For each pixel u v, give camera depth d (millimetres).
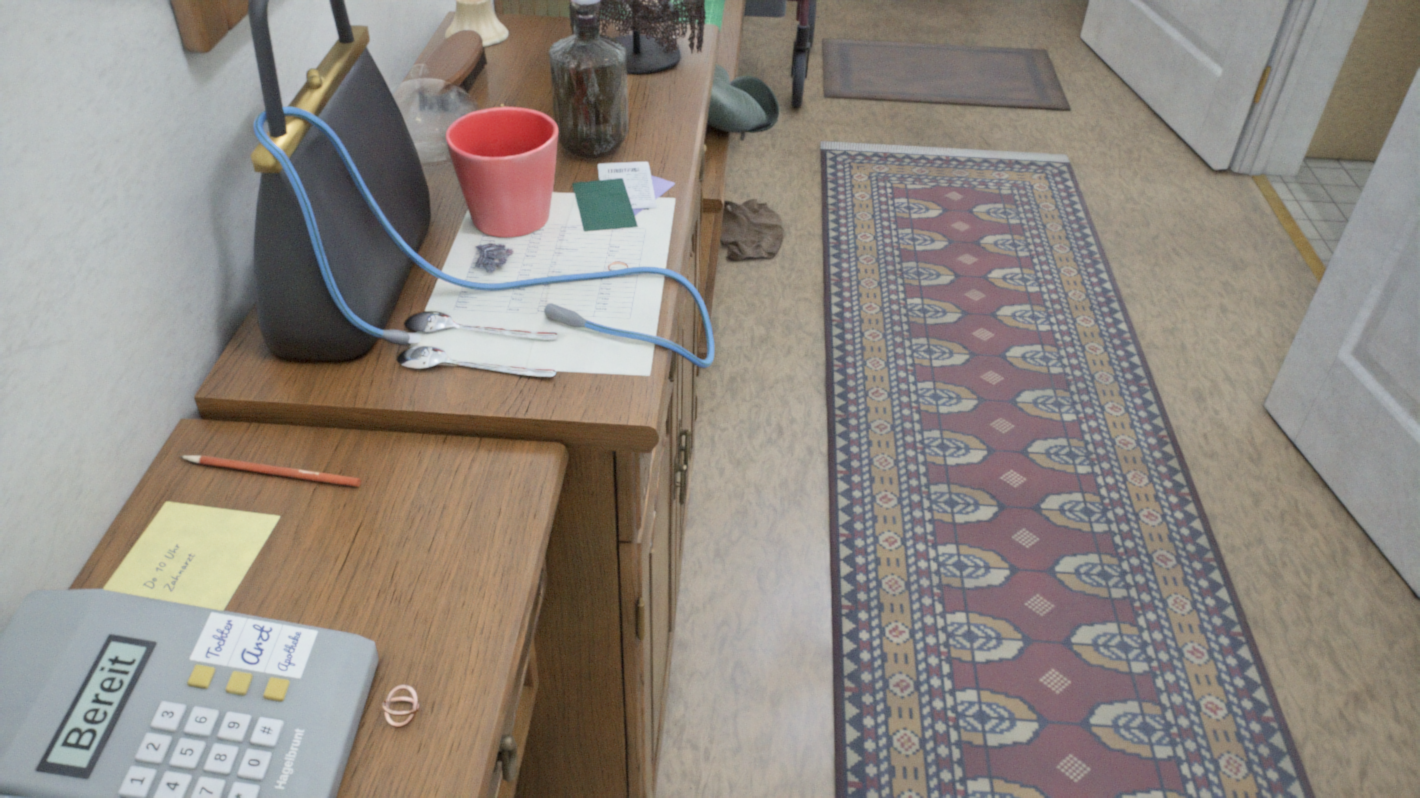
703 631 1817
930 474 2108
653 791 1427
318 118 864
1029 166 3067
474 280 1031
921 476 2103
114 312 803
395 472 861
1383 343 1948
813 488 2080
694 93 1353
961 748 1655
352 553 796
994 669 1766
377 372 924
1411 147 1845
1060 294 2587
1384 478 1963
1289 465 2163
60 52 723
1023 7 4010
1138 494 2081
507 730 820
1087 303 2561
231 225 974
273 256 861
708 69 1410
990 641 1809
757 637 1811
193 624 686
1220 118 3029
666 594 1457
